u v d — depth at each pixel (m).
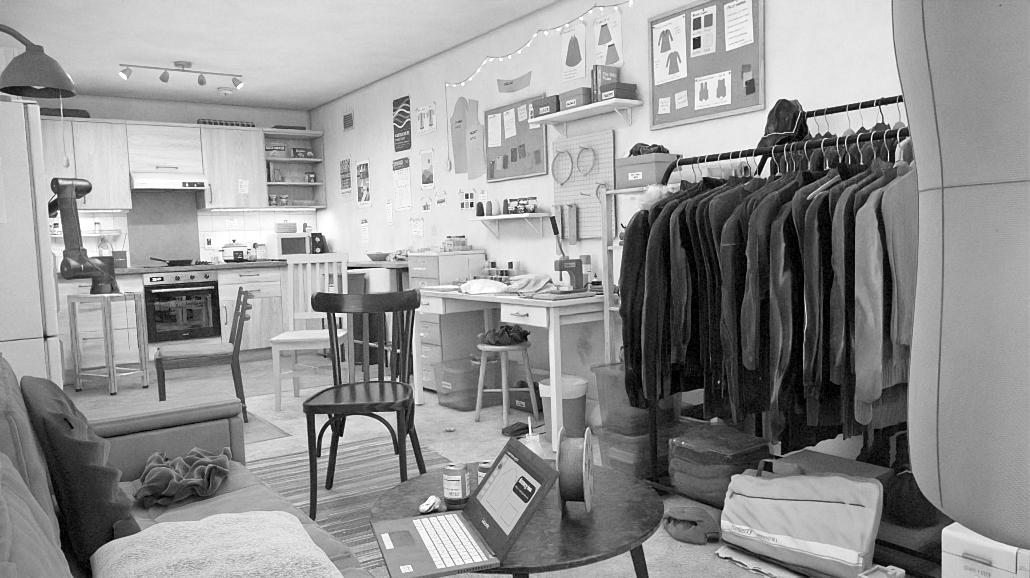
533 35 4.564
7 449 1.201
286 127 7.253
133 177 6.322
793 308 2.069
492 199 5.056
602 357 4.265
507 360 4.411
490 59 4.954
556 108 4.173
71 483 1.400
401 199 6.134
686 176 3.255
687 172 3.248
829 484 2.243
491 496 1.714
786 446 2.828
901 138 2.401
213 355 4.424
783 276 2.103
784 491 2.319
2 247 3.424
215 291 6.592
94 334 6.084
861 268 1.884
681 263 2.406
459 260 5.028
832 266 1.985
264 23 4.576
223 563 1.203
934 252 0.667
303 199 7.612
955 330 0.629
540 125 4.550
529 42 4.601
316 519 2.880
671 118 3.704
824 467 2.478
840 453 3.106
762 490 2.370
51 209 5.809
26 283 3.482
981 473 0.606
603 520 1.734
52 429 1.320
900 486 2.277
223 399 2.281
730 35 3.383
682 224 2.445
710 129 3.527
